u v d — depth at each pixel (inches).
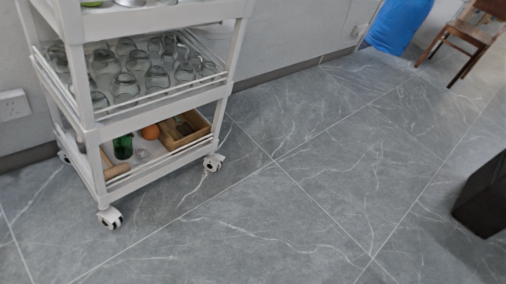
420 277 47.21
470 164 73.81
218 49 54.93
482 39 94.01
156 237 40.51
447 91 101.56
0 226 36.30
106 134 29.14
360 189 57.39
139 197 43.94
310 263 43.91
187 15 26.68
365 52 105.79
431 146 74.72
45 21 32.41
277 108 68.37
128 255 37.92
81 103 24.96
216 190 48.48
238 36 33.90
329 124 69.46
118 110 31.02
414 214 56.57
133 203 43.03
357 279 44.10
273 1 56.48
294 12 63.54
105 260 36.78
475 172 65.86
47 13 21.41
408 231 53.22
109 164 37.94
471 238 56.18
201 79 34.50
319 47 82.72
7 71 33.11
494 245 56.52
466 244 54.77
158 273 37.40
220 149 54.94
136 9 22.87
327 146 63.72
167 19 25.44
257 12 55.47
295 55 76.40
